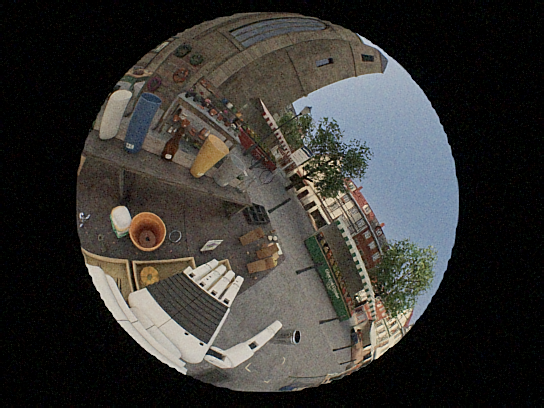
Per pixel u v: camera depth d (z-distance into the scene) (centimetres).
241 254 70.1
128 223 16.4
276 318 118.3
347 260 574.5
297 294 211.3
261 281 156.9
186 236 44.2
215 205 75.8
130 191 24.5
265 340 5.8
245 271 63.0
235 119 559.6
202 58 49.1
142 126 12.9
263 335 6.5
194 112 123.1
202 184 43.5
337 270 453.3
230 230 75.3
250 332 74.0
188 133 158.1
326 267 452.7
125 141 11.1
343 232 387.6
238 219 90.9
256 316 99.9
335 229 675.0
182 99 91.4
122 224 14.2
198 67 64.0
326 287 418.3
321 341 121.2
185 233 44.6
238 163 57.4
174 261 28.0
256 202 329.8
